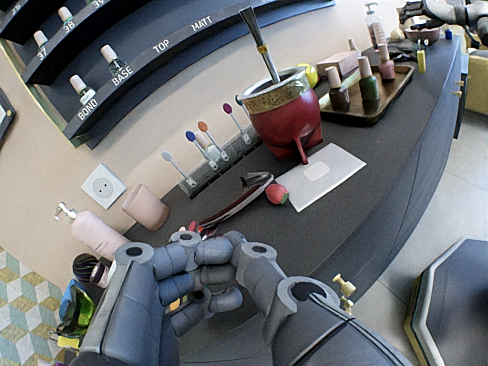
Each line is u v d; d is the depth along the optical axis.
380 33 0.341
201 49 0.289
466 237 0.334
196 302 0.084
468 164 0.608
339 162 0.194
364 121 0.204
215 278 0.089
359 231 0.142
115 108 0.267
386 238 0.254
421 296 0.370
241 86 0.373
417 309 0.358
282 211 0.191
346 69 0.352
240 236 0.100
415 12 0.198
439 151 0.303
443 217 0.598
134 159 0.338
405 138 0.158
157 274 0.061
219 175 0.315
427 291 0.345
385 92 0.230
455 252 0.342
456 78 0.254
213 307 0.086
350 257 0.178
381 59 0.232
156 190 0.389
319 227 0.155
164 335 0.060
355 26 0.413
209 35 0.277
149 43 0.242
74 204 0.301
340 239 0.135
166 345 0.055
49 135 0.222
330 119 0.265
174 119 0.344
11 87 0.128
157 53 0.203
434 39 0.238
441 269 0.350
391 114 0.196
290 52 0.380
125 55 0.232
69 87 0.202
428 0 0.150
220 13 0.208
